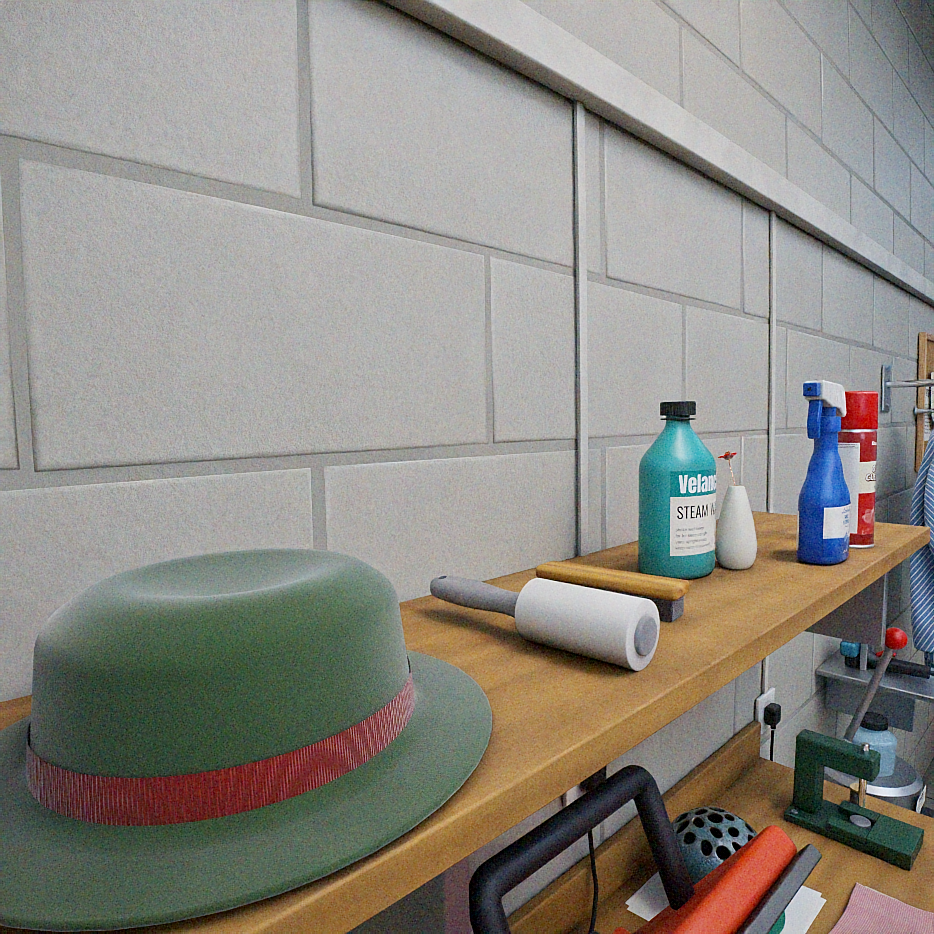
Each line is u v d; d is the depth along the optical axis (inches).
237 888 8.95
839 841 38.93
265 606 11.34
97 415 17.40
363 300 23.25
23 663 16.40
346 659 11.81
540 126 29.52
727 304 43.63
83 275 16.99
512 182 28.37
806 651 58.15
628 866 36.45
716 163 39.21
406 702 13.57
